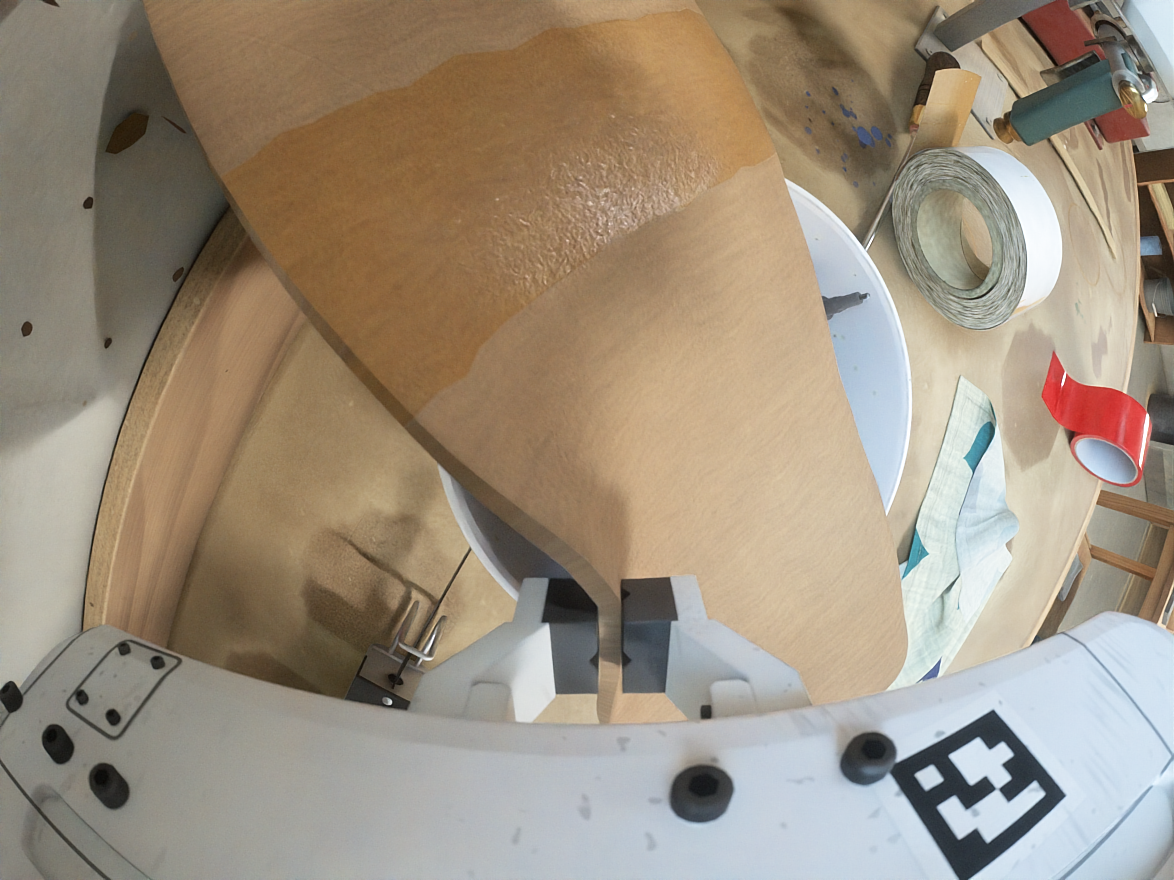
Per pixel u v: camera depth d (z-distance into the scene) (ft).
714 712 0.196
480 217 0.256
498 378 0.257
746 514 0.448
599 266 0.314
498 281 0.267
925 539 0.902
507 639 0.256
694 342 0.381
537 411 0.274
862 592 0.484
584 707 0.858
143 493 0.458
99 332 0.309
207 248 0.406
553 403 0.288
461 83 0.235
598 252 0.312
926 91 0.726
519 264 0.275
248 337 0.553
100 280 0.275
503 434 0.250
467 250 0.252
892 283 0.835
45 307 0.211
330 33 0.184
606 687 0.332
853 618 0.484
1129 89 0.253
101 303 0.292
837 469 0.480
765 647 0.469
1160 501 5.288
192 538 0.681
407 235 0.229
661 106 0.312
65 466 0.324
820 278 0.618
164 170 0.278
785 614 0.469
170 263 0.373
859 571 0.482
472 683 0.219
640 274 0.337
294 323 0.668
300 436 0.728
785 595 0.468
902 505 0.901
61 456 0.311
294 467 0.732
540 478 0.260
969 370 0.891
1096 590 5.604
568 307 0.304
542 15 0.249
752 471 0.442
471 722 0.168
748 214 0.378
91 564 0.419
